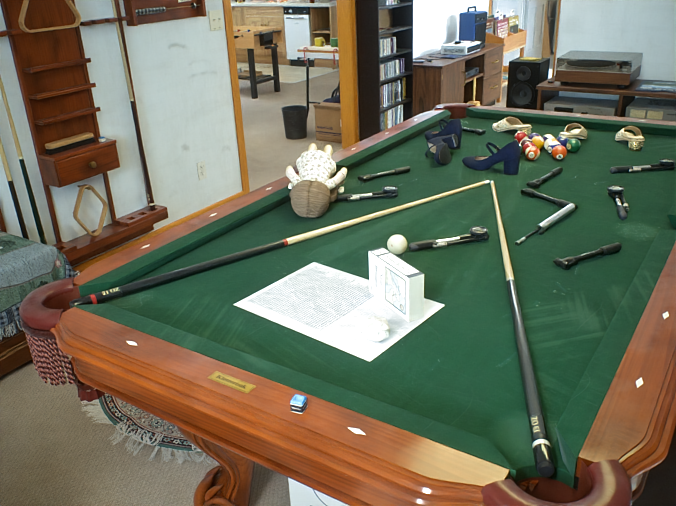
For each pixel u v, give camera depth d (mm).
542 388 1263
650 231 1920
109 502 2068
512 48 7093
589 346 1387
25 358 2742
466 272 1728
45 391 2624
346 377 1322
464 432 1097
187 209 4117
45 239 3205
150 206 3736
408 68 5799
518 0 8411
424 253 1847
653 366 1243
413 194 2297
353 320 1525
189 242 1887
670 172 2397
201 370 1294
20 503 2080
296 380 1249
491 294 1613
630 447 1047
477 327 1475
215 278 1758
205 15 3843
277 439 1128
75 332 1448
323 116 5861
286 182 2347
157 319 1569
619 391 1178
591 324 1467
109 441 2333
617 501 941
